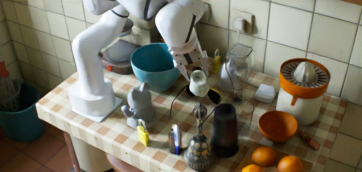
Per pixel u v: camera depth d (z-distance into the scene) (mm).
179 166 1082
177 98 1324
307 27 1222
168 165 1087
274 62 1371
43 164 2092
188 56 963
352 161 1405
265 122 1171
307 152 1096
